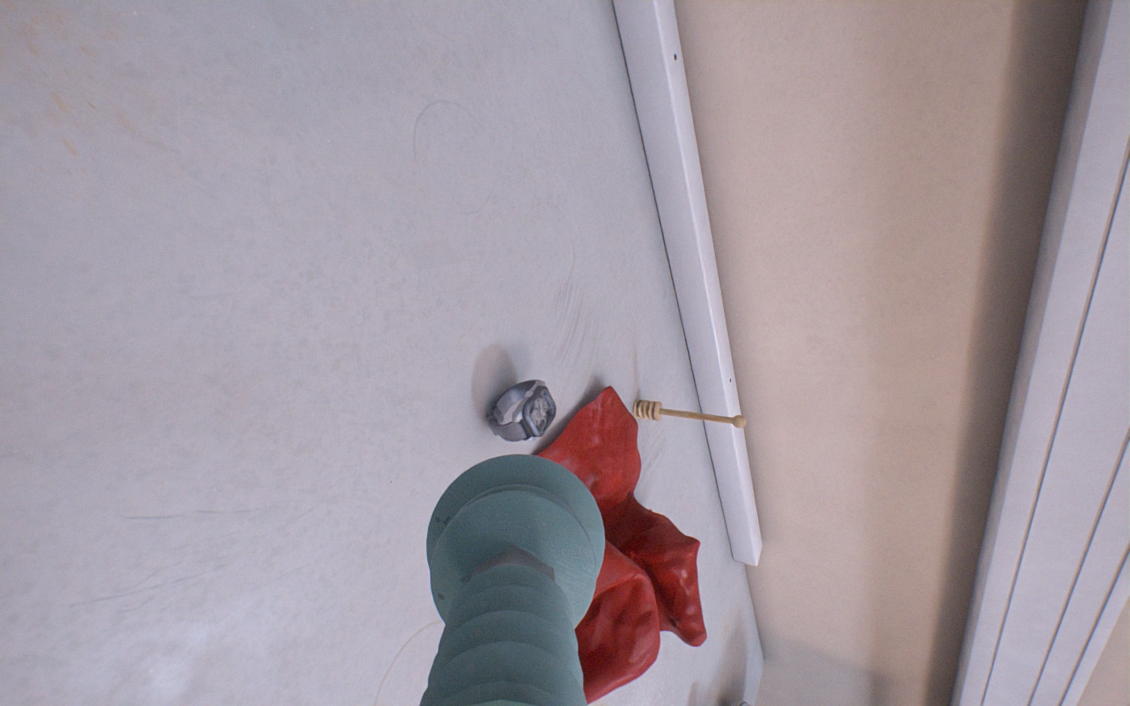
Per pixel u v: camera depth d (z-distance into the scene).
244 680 0.210
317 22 0.223
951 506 0.621
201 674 0.197
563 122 0.381
